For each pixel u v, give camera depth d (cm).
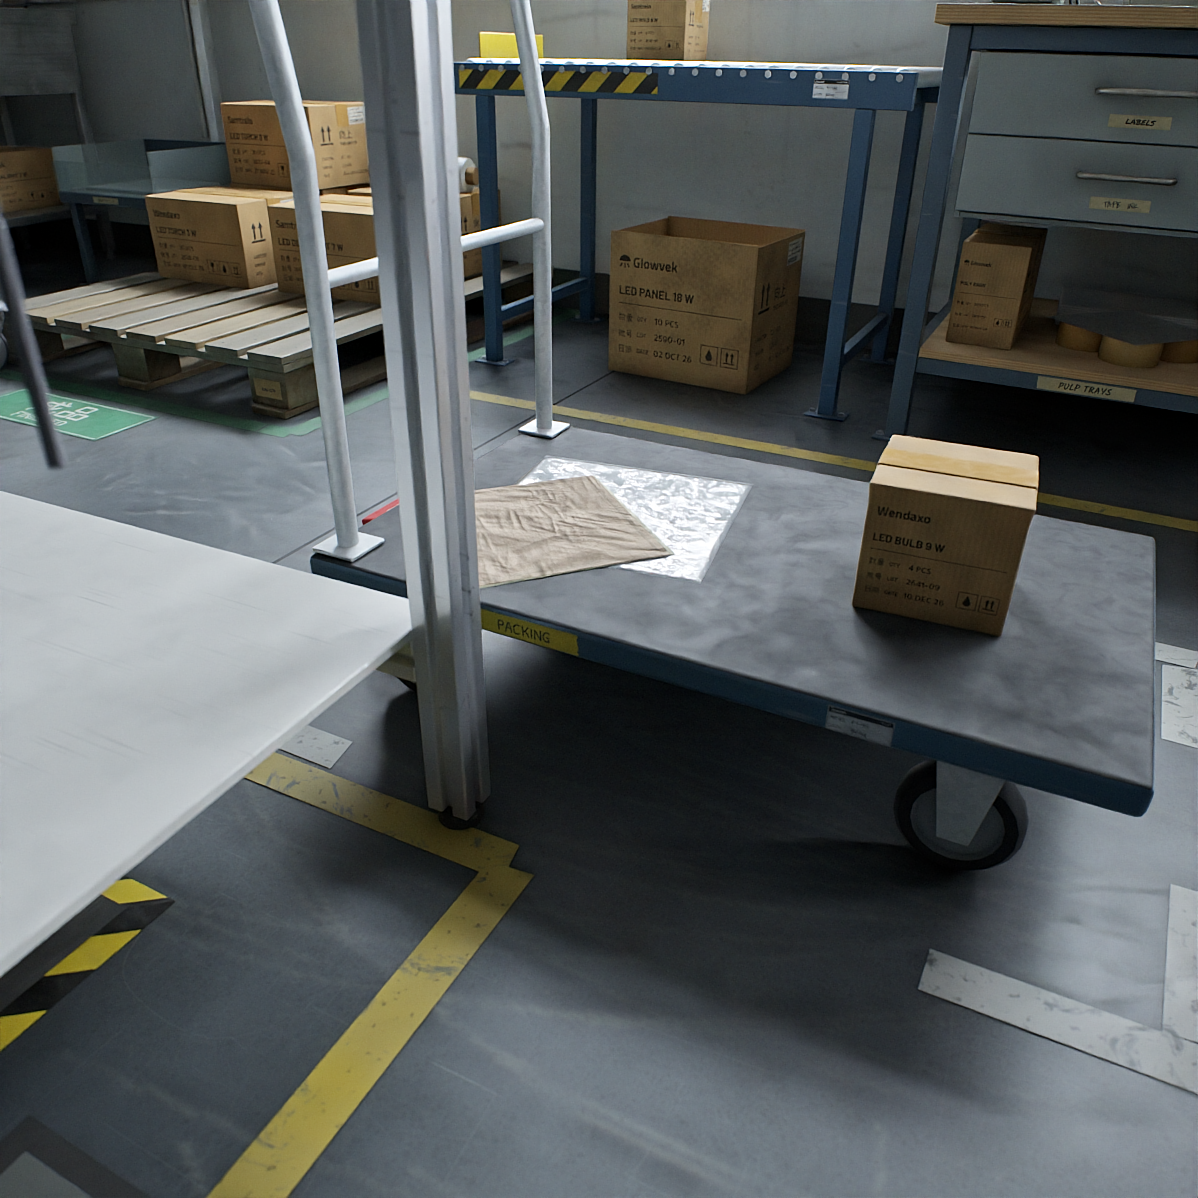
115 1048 77.8
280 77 88.3
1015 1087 75.9
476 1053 78.1
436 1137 71.9
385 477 183.5
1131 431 213.0
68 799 69.0
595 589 104.9
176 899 91.8
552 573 107.4
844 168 252.4
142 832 66.2
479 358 253.5
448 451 80.2
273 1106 73.8
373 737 114.1
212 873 94.8
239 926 89.1
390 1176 69.3
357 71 303.8
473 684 93.9
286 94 88.9
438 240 72.3
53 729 76.1
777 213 265.2
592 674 126.3
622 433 206.3
